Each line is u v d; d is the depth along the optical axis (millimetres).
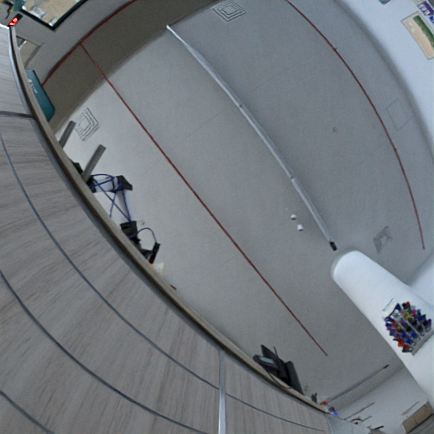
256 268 4171
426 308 1778
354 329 4718
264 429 413
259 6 2892
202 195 3819
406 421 2568
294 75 3290
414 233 4055
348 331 4723
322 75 3269
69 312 280
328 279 4271
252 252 4086
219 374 503
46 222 346
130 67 3216
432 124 2970
